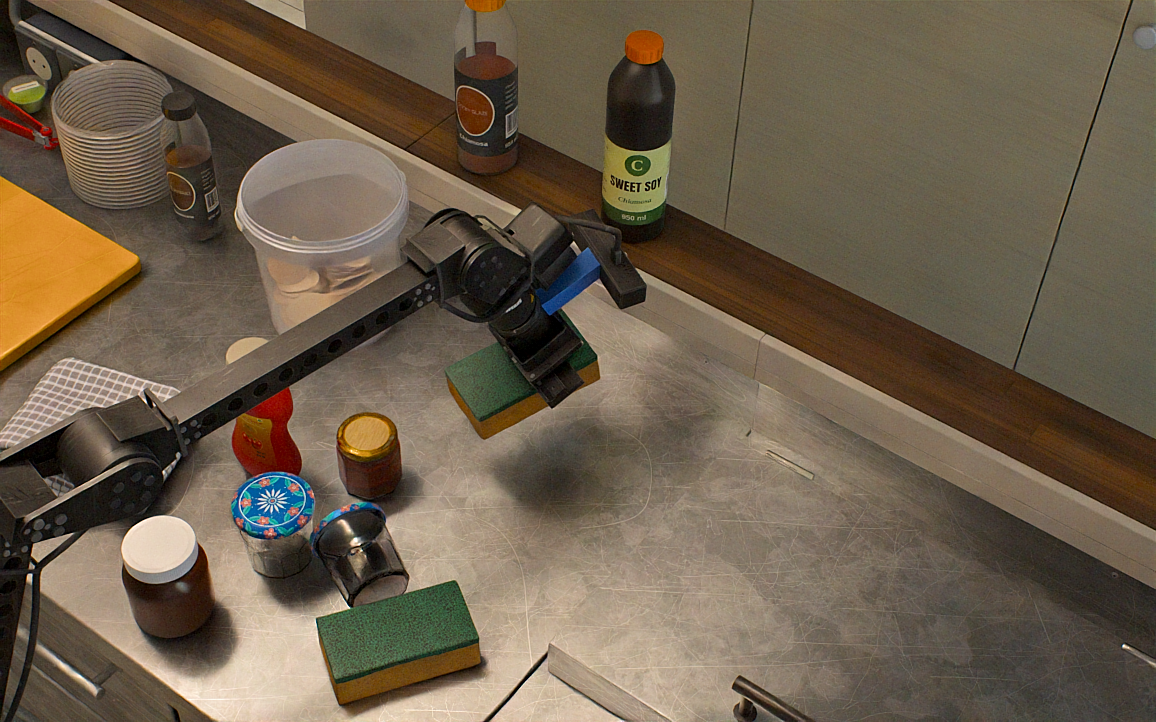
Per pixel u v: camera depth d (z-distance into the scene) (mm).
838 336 1733
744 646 1577
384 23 3325
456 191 1906
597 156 3160
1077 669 1568
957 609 1615
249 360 1439
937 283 2807
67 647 1796
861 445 1750
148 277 2007
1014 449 1624
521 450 1819
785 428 1812
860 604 1616
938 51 2525
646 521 1751
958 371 1700
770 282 1792
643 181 1765
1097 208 2513
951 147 2618
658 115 1706
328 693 1587
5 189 2090
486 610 1662
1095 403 2745
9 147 2184
